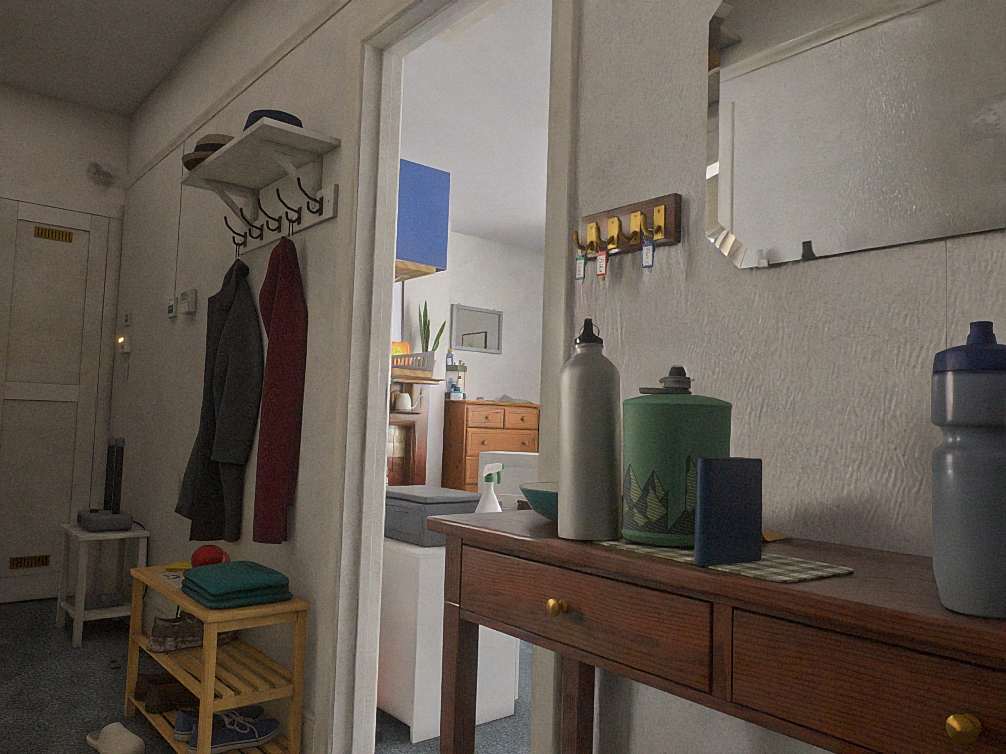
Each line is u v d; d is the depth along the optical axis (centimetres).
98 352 400.1
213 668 190.2
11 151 378.7
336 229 215.1
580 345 96.4
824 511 100.5
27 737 221.8
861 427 97.5
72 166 395.9
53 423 386.5
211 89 309.7
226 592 196.1
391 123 214.1
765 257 108.2
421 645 229.5
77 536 311.1
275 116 216.5
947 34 91.2
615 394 94.6
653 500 88.0
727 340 113.7
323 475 211.0
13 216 377.4
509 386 673.4
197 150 241.1
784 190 106.4
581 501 92.2
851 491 97.9
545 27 306.8
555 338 140.1
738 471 79.9
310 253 227.1
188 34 322.0
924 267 92.9
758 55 111.1
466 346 642.0
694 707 113.8
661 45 127.5
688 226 120.7
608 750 126.0
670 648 80.1
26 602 377.0
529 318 691.1
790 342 105.8
